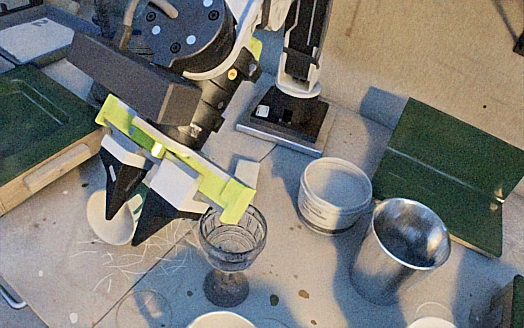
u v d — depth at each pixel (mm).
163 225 308
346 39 770
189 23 223
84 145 554
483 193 662
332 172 602
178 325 422
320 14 535
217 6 220
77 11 1031
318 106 782
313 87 711
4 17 906
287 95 685
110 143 312
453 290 523
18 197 490
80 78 777
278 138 702
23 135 559
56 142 528
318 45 584
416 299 503
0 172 462
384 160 686
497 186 642
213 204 280
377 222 498
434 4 632
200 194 283
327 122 769
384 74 770
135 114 321
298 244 546
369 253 446
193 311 439
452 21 632
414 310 489
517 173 607
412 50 707
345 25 753
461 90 696
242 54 285
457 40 646
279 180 641
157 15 227
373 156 739
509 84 634
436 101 739
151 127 284
